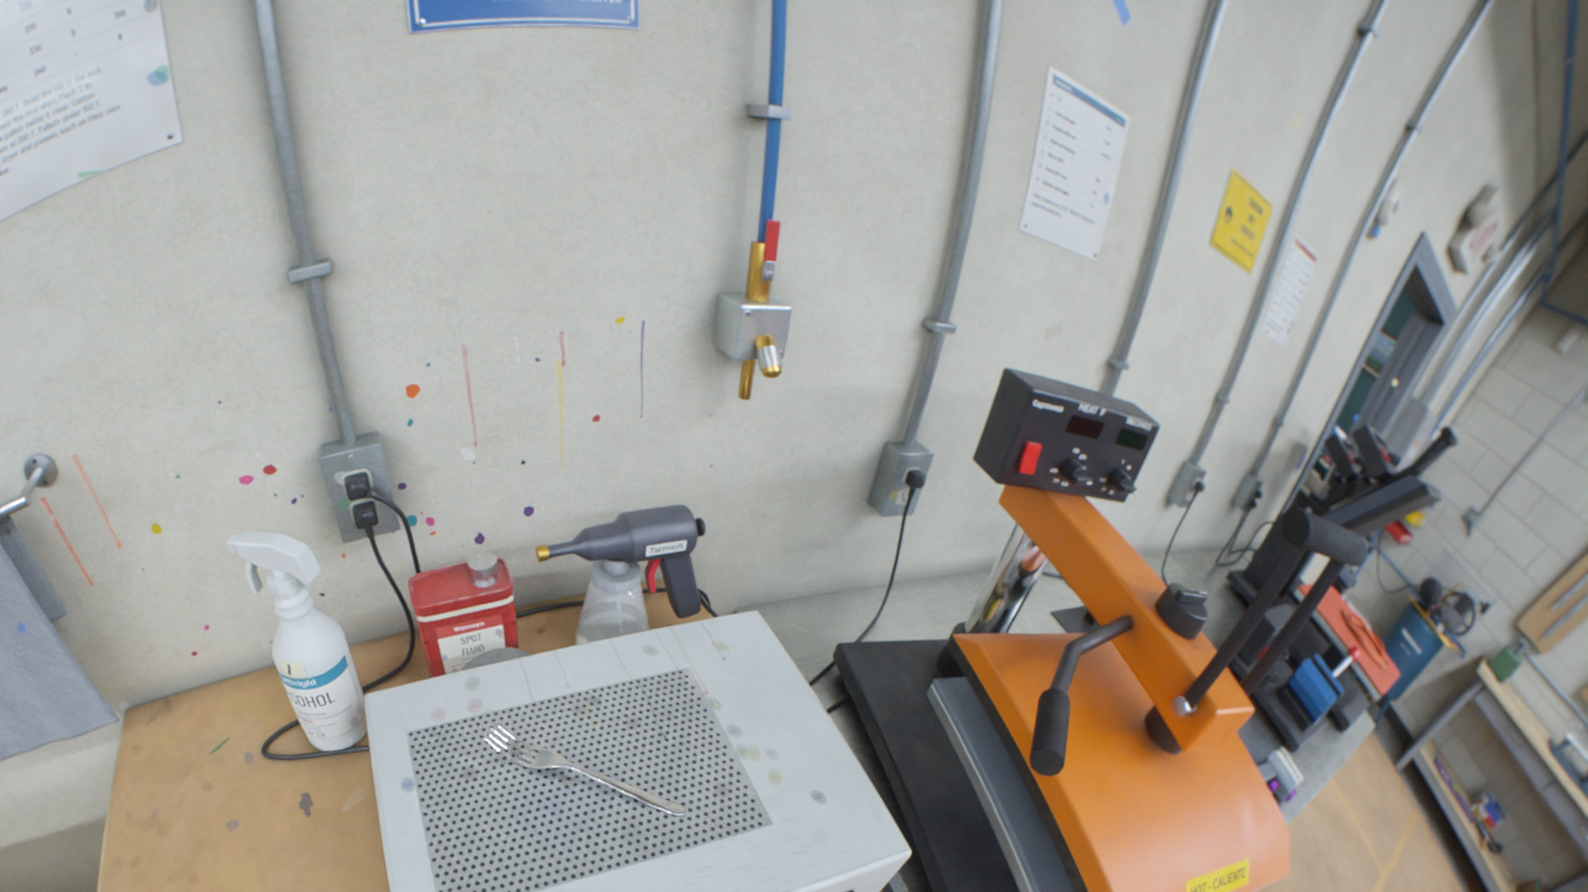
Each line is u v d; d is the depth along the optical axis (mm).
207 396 569
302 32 292
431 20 313
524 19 327
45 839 1025
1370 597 1838
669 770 598
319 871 697
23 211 325
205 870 700
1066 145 419
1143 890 438
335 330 559
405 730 637
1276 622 843
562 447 749
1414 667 1458
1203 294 595
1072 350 723
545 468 768
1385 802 1558
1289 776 762
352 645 908
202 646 828
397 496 744
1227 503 1124
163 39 247
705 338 664
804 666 984
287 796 756
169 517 664
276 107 339
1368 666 754
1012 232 554
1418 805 1507
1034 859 566
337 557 788
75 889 1173
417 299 557
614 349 656
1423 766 1439
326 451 644
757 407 757
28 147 273
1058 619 1051
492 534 829
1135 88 306
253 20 265
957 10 287
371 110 381
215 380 558
